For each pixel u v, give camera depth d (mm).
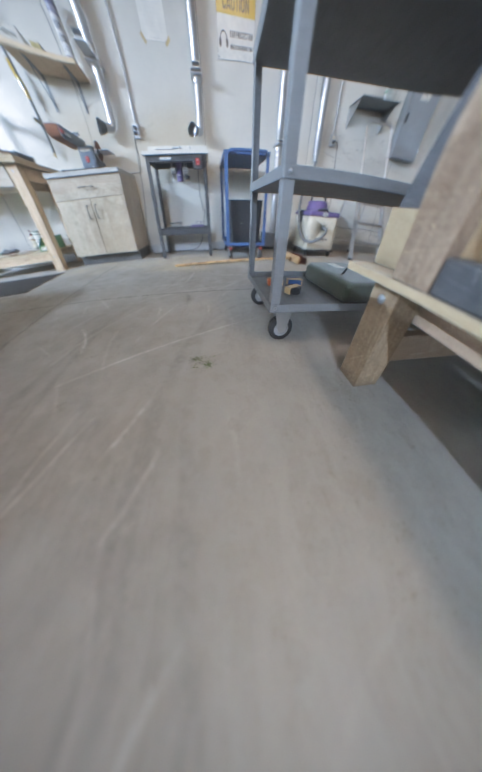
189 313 958
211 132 1715
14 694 187
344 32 425
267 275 995
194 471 394
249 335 799
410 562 274
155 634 221
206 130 1699
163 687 189
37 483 356
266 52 469
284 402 534
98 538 299
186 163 1786
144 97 1477
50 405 513
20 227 1908
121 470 389
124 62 1348
